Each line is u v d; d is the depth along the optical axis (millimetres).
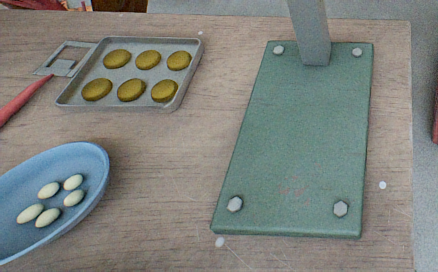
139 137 440
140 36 538
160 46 521
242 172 392
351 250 363
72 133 447
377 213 384
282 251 364
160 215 387
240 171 393
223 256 362
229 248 366
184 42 517
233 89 480
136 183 408
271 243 368
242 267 356
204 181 407
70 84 470
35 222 386
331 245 366
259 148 408
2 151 439
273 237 371
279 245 367
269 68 475
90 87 473
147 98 470
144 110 453
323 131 420
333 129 421
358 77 465
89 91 470
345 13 1592
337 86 457
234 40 531
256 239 371
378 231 373
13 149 439
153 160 423
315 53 458
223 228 360
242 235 373
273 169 394
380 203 390
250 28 545
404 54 511
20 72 503
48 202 395
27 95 469
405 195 394
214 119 453
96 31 546
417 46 1473
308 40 440
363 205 389
